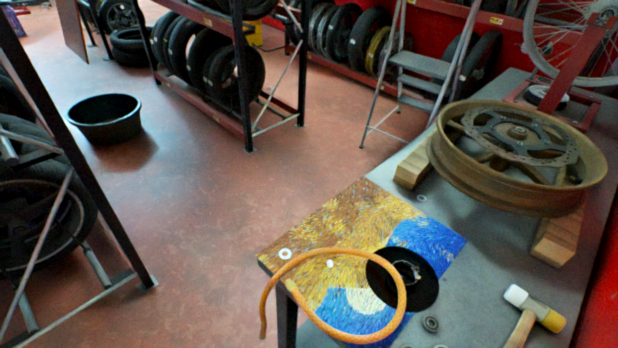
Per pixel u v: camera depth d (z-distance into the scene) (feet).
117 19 12.533
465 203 3.079
